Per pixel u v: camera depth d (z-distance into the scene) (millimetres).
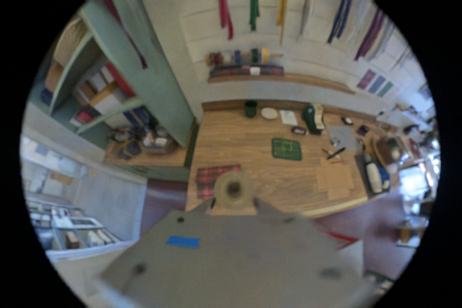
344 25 121
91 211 1218
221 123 656
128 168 957
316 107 488
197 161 550
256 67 384
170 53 365
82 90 332
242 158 532
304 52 320
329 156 452
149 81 316
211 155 558
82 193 1445
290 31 253
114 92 296
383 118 491
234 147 566
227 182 155
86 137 542
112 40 118
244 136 592
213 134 621
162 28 248
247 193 148
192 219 79
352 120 581
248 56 353
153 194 1366
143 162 658
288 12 186
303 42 280
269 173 482
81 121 408
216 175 409
